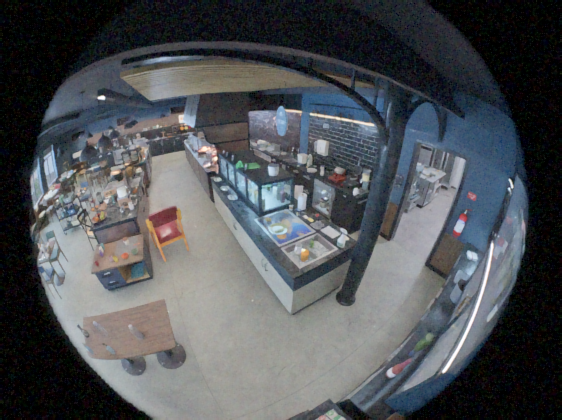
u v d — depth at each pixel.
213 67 0.940
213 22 0.305
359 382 1.551
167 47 0.322
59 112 1.726
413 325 2.103
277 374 1.732
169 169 7.634
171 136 9.720
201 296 2.663
